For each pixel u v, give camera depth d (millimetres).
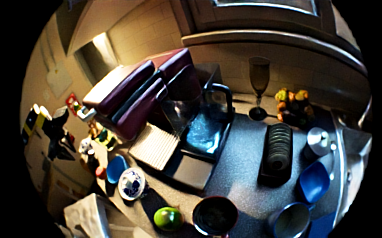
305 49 254
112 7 224
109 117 178
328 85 270
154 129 455
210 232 159
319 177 183
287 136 262
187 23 387
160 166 339
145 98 233
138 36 492
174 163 340
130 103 207
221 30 370
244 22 346
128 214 264
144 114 236
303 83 343
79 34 233
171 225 182
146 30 453
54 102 793
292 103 316
